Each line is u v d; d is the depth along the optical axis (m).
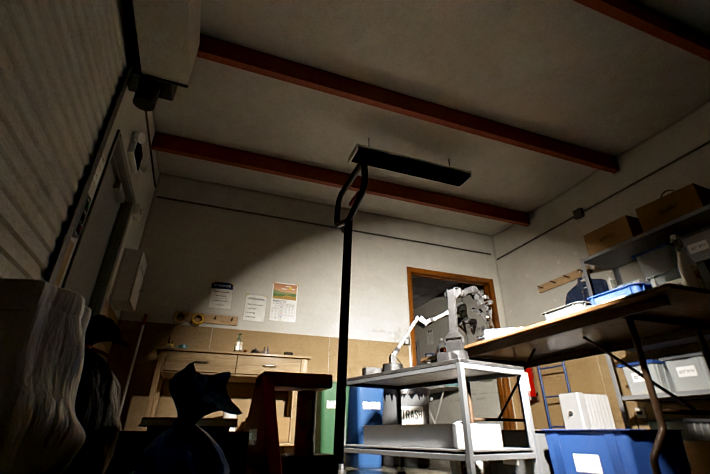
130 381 3.596
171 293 4.035
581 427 3.544
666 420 2.984
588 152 4.101
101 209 2.910
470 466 1.617
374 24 2.823
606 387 3.905
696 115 3.552
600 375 3.984
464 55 3.069
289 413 3.853
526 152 4.133
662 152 3.779
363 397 3.737
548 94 3.404
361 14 2.761
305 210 5.004
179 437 0.722
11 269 1.532
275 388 1.216
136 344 3.736
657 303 1.489
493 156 4.194
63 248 1.909
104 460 1.175
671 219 3.215
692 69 3.180
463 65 3.157
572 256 4.538
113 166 2.965
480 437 1.875
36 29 1.383
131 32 2.612
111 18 2.063
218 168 4.399
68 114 1.757
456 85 3.347
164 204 4.402
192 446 0.708
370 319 4.682
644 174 3.908
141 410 3.534
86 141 2.038
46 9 1.423
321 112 3.602
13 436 0.670
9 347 0.709
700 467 1.397
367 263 4.992
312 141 3.961
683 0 2.688
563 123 3.757
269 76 3.082
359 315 4.655
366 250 5.069
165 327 3.883
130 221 3.539
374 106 3.361
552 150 3.891
